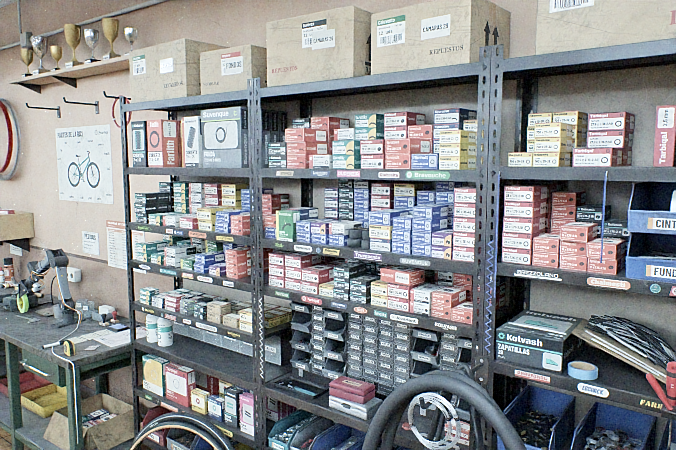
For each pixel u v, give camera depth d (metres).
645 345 1.535
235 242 2.269
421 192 1.927
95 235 3.569
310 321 2.263
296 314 2.335
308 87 1.955
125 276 3.397
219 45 2.502
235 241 2.269
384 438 1.599
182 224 2.513
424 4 1.665
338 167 1.944
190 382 2.625
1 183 4.407
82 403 3.269
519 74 1.705
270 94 2.073
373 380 2.187
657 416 1.640
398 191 1.970
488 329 1.669
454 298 1.733
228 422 2.444
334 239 1.986
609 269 1.420
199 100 2.330
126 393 3.512
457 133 1.643
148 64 2.550
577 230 1.459
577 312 1.754
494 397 1.850
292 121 2.242
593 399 1.748
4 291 4.023
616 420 1.693
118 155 3.324
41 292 4.138
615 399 1.418
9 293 3.961
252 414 2.340
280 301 2.575
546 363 1.532
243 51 2.178
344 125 2.207
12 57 4.083
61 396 3.620
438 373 1.487
